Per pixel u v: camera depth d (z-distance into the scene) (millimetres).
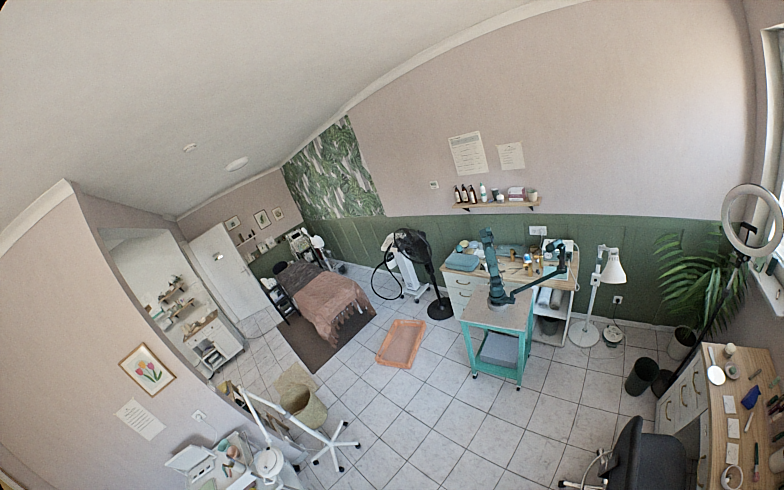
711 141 461
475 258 1861
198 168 1749
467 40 1207
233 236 4199
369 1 649
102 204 761
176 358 865
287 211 5070
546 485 774
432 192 2272
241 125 1446
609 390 1070
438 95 1636
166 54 377
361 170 2941
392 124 2108
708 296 527
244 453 886
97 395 442
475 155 1742
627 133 879
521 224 1781
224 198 3984
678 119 584
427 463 1212
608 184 1128
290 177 4623
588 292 1599
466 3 791
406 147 2165
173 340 2477
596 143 1062
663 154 755
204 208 3693
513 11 872
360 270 4420
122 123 477
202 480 681
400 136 2133
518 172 1575
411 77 1676
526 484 838
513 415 1310
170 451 699
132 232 1263
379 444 1450
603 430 869
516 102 1288
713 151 473
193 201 3003
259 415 1429
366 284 3862
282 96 1339
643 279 1170
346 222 3966
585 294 1629
